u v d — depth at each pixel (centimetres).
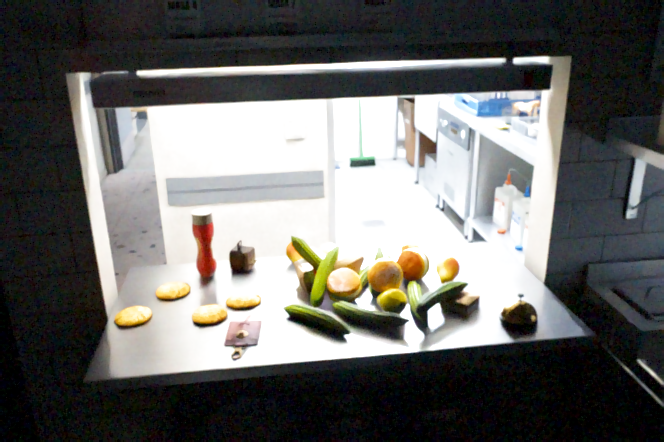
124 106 126.5
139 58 124.4
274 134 257.0
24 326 142.2
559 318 139.4
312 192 267.9
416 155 549.9
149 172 613.3
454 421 148.0
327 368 126.5
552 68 135.7
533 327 134.7
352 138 631.1
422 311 135.1
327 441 142.9
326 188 268.7
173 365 124.7
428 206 502.2
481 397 157.1
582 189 148.6
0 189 130.2
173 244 268.7
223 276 163.3
